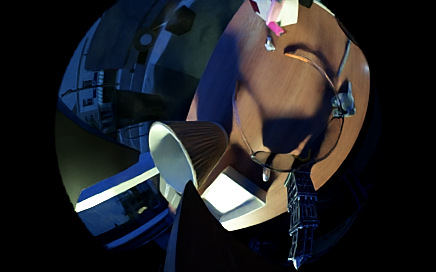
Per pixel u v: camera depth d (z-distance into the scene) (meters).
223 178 0.207
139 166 0.238
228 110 0.172
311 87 0.095
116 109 0.978
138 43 1.557
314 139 0.107
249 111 0.154
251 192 0.148
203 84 0.185
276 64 0.114
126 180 0.176
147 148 3.267
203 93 0.190
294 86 0.109
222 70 0.159
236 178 0.166
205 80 0.181
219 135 0.149
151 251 1.802
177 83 1.682
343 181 0.497
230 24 0.123
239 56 0.138
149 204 4.615
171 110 1.918
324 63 0.067
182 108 1.734
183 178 0.140
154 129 0.115
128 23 0.721
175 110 1.849
